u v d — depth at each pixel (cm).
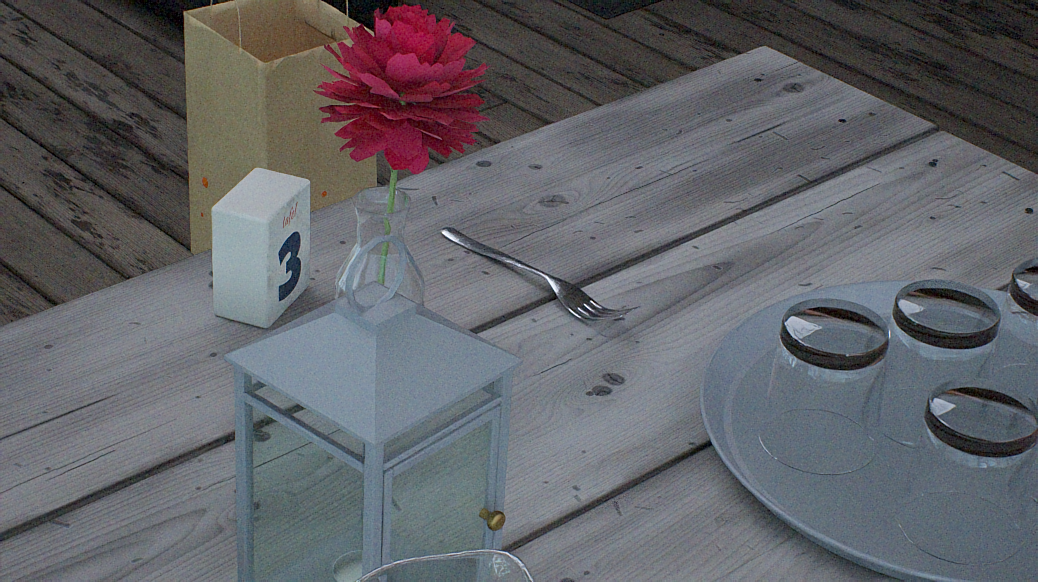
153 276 155.4
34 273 299.3
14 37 365.5
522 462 138.5
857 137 181.7
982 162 179.4
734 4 396.3
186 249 307.4
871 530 133.4
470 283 157.1
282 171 283.8
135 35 369.1
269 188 149.2
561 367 148.5
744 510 135.4
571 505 134.8
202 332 149.3
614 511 134.5
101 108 344.4
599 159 175.4
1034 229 169.8
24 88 349.0
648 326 153.8
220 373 145.0
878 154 179.6
